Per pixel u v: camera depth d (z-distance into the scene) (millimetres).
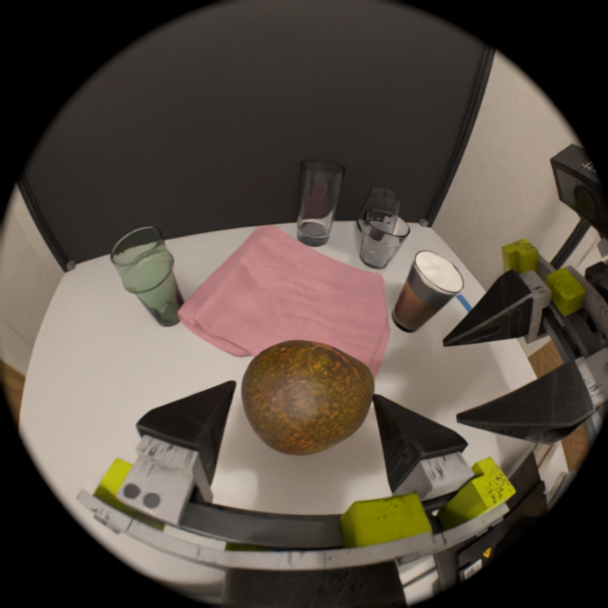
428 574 78
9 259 204
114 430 170
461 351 300
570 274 59
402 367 276
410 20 121
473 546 82
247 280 314
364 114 292
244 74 198
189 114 223
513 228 415
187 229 392
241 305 296
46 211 198
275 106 256
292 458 196
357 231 468
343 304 329
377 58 198
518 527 76
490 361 291
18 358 222
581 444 187
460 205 587
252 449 197
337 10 118
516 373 277
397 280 382
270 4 99
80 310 260
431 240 498
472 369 280
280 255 356
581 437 196
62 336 221
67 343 217
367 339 293
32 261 310
